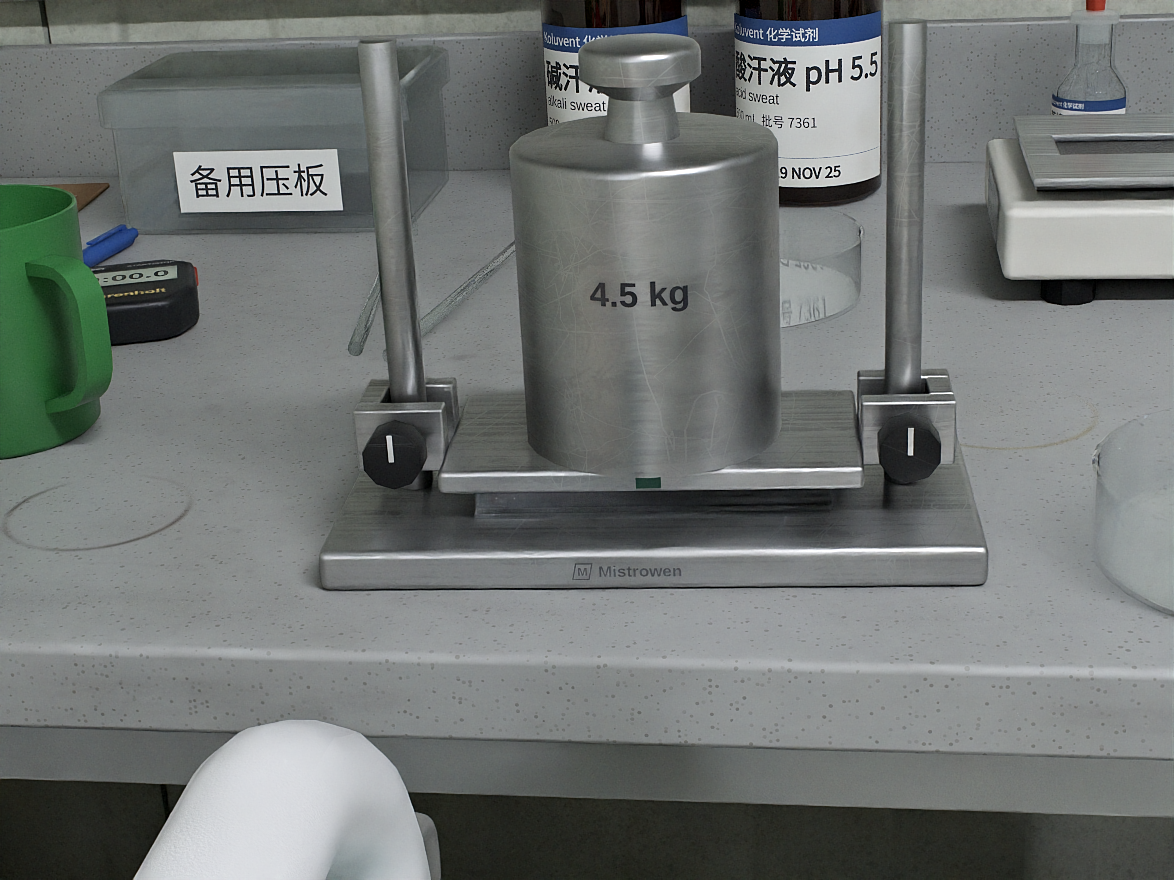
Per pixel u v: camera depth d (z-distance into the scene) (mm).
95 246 969
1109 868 1284
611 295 566
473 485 599
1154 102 1054
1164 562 587
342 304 885
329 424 737
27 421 715
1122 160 833
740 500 613
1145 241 809
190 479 691
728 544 582
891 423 585
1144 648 536
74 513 667
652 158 561
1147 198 818
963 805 587
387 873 361
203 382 791
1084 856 1283
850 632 554
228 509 663
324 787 323
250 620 581
